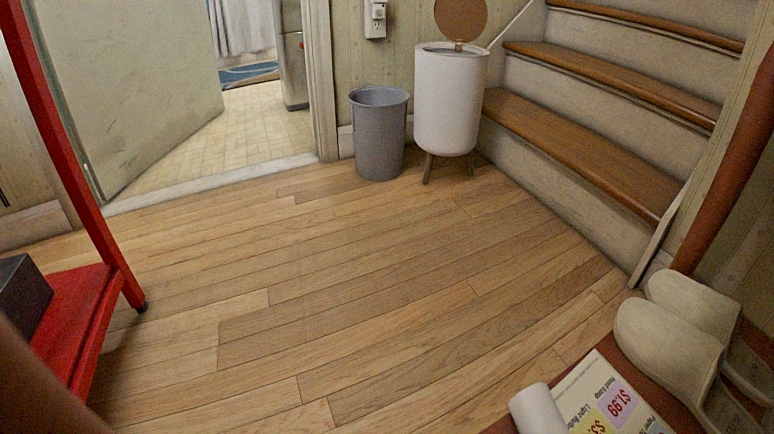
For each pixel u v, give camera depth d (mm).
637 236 672
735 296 457
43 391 69
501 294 691
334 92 1077
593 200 785
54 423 69
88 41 815
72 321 426
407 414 492
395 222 903
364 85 1111
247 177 1106
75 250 783
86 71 829
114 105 969
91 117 876
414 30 1083
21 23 312
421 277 739
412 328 630
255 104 1788
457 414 488
